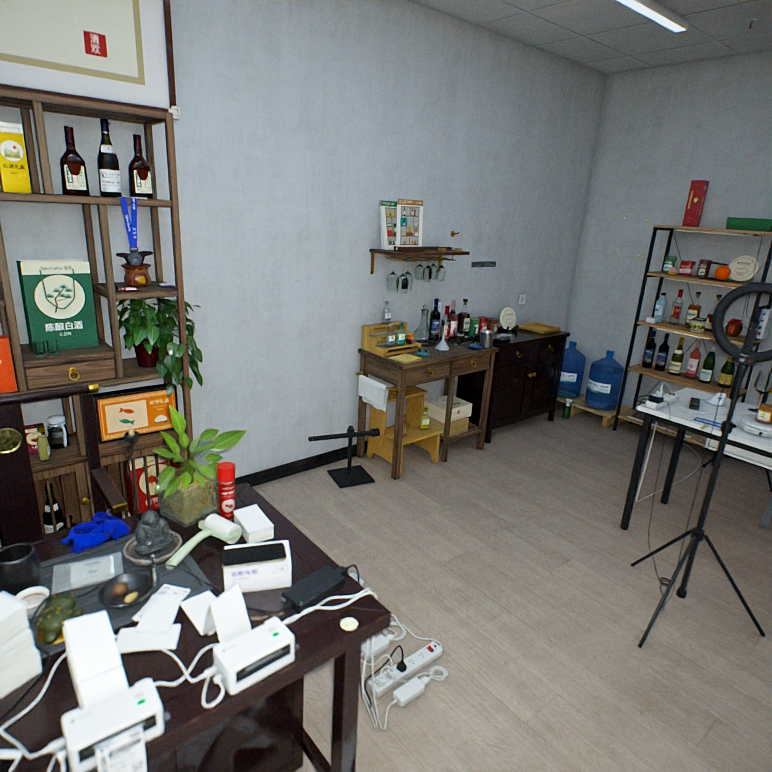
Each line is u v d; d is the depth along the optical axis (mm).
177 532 1621
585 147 4549
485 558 2791
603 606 2497
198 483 1690
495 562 2764
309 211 3085
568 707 1974
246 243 2900
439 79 3404
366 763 1734
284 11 2692
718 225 4021
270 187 2898
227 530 1563
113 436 2518
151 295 2368
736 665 2207
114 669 1063
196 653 1199
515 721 1907
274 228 2978
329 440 3653
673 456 3336
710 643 2314
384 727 1837
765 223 3567
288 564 1400
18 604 1081
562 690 2043
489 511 3229
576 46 3785
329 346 3437
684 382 4087
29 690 1088
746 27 3230
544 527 3098
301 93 2863
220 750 1450
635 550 2933
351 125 3102
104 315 2555
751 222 3623
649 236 4414
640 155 4366
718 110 3904
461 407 3869
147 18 2324
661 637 2332
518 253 4375
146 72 2377
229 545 1575
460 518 3138
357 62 3018
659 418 2864
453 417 3845
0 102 2081
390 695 1980
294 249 3091
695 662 2212
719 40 3487
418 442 3899
